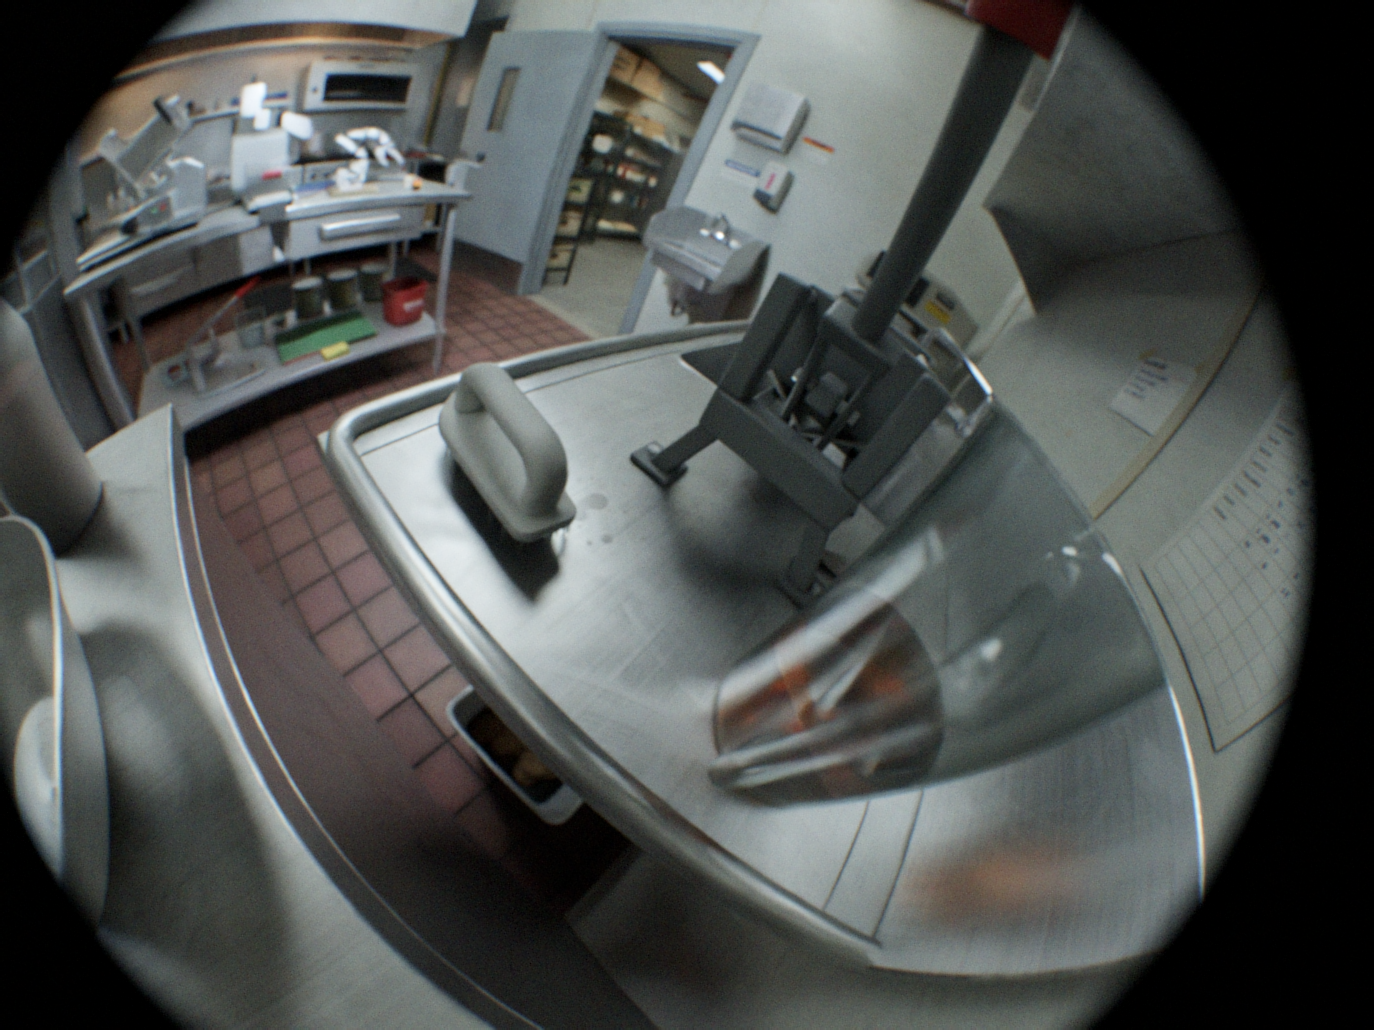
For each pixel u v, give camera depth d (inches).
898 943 4.70
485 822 29.82
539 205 83.53
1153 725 2.71
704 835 6.64
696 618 10.82
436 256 112.13
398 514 9.58
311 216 29.57
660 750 8.12
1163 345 5.99
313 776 6.65
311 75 37.15
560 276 127.38
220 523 10.63
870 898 6.35
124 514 4.90
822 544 11.30
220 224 20.10
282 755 5.73
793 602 12.46
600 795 6.74
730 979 8.01
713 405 11.46
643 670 9.32
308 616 35.03
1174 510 4.75
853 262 54.17
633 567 11.23
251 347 43.63
